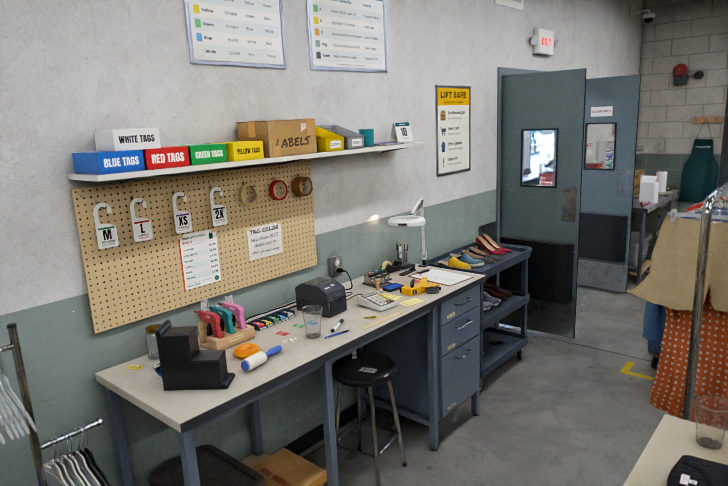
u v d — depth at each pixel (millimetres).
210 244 2461
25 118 1873
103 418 2199
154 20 2176
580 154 4115
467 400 3585
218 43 2399
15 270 1901
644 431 3153
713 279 2148
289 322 2592
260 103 2613
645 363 3991
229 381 1992
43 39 1887
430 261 3785
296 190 2764
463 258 3695
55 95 1935
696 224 2155
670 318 2350
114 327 2167
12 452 1958
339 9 2931
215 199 2455
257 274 2685
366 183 3266
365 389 3371
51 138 1941
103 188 2074
